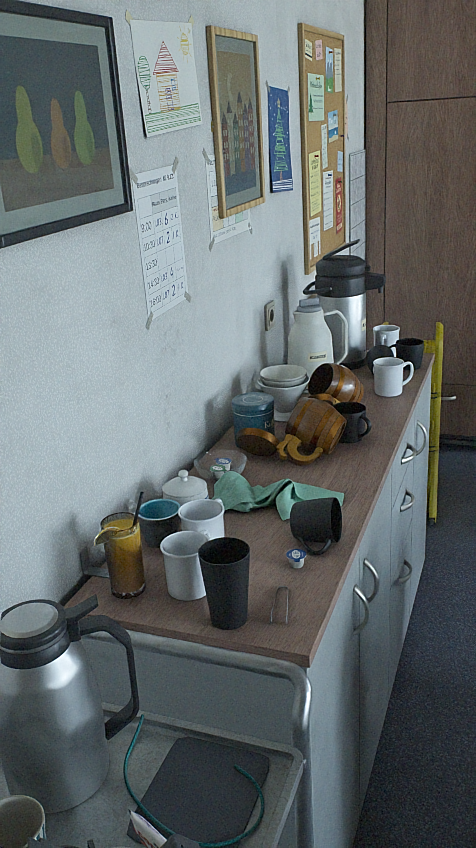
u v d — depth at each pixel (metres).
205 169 1.823
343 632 1.457
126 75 1.444
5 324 1.163
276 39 2.233
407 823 1.896
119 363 1.503
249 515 1.601
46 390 1.277
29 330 1.221
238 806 0.961
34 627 0.918
